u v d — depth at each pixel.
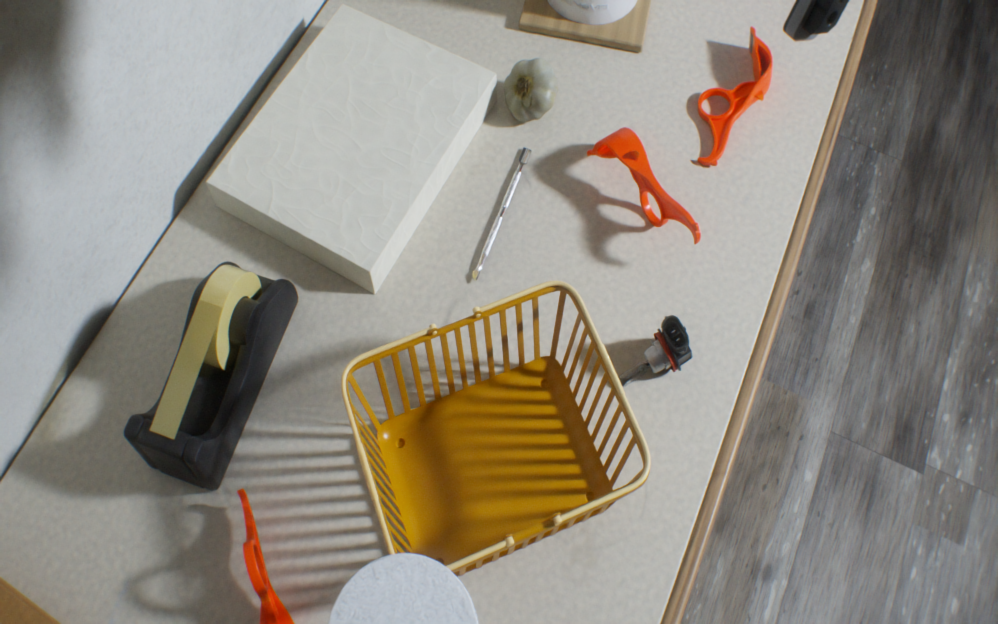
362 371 0.663
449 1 0.831
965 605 1.473
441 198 0.732
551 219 0.722
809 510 1.553
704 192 0.732
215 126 0.743
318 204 0.693
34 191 0.573
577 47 0.804
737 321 0.679
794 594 1.488
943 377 1.664
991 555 1.510
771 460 1.595
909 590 1.487
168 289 0.696
